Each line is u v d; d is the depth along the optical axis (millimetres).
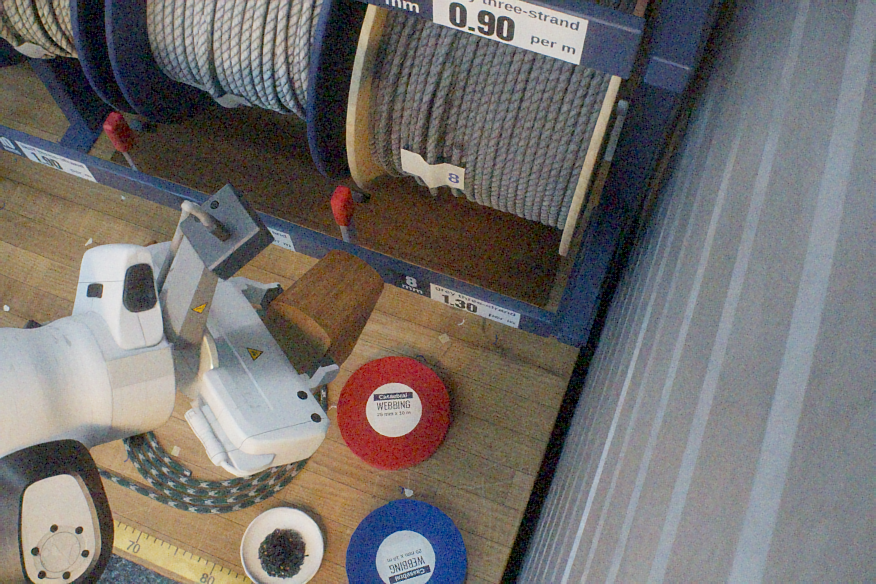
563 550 584
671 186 744
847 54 225
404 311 1107
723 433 224
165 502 1002
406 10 502
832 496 132
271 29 746
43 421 489
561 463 978
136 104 816
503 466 1026
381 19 689
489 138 709
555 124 697
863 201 169
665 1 608
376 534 972
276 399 600
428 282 813
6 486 466
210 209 521
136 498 1011
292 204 1169
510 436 1041
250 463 567
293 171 1190
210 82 802
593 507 477
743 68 476
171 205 882
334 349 692
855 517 120
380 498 1011
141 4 766
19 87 1257
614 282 1256
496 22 483
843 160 206
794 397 182
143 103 827
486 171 734
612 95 643
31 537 473
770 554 152
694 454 265
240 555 985
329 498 1011
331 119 776
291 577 967
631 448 404
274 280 1125
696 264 399
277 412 592
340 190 757
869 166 172
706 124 598
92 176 891
